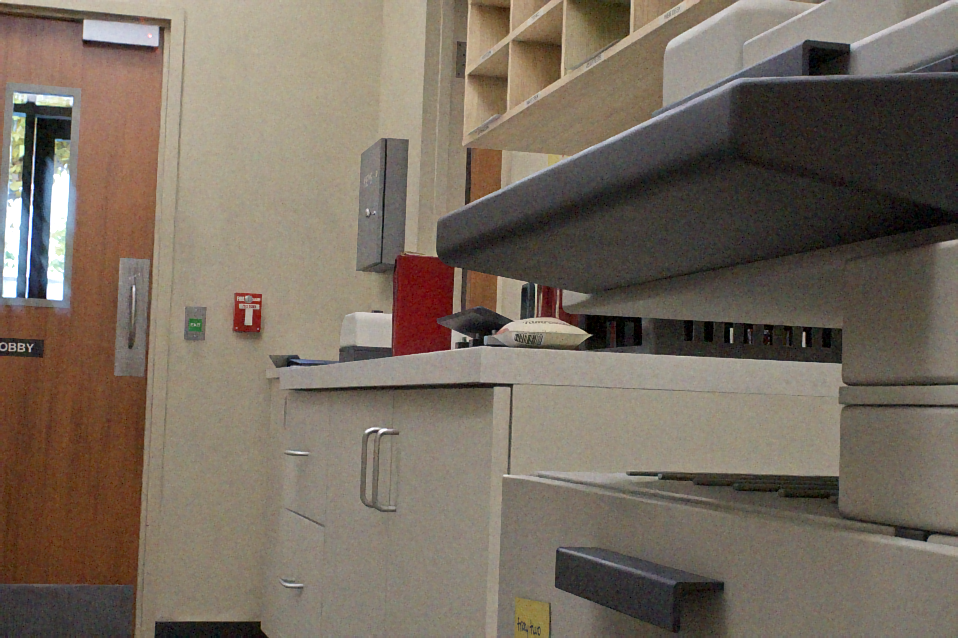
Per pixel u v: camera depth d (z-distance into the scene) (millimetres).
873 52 744
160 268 5227
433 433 1882
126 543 5240
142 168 5313
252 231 5327
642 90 2473
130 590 5235
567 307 1125
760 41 996
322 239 5389
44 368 5197
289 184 5368
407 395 2031
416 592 1925
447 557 1786
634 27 2165
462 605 1711
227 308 5292
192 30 5306
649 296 973
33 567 5157
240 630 5248
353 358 2651
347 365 2371
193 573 5219
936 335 613
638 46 2182
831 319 1096
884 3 846
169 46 5289
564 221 804
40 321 5201
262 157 5348
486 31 3073
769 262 807
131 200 5299
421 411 1949
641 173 685
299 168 5380
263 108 5357
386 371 2090
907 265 637
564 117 2721
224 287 5292
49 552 5173
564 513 981
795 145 600
